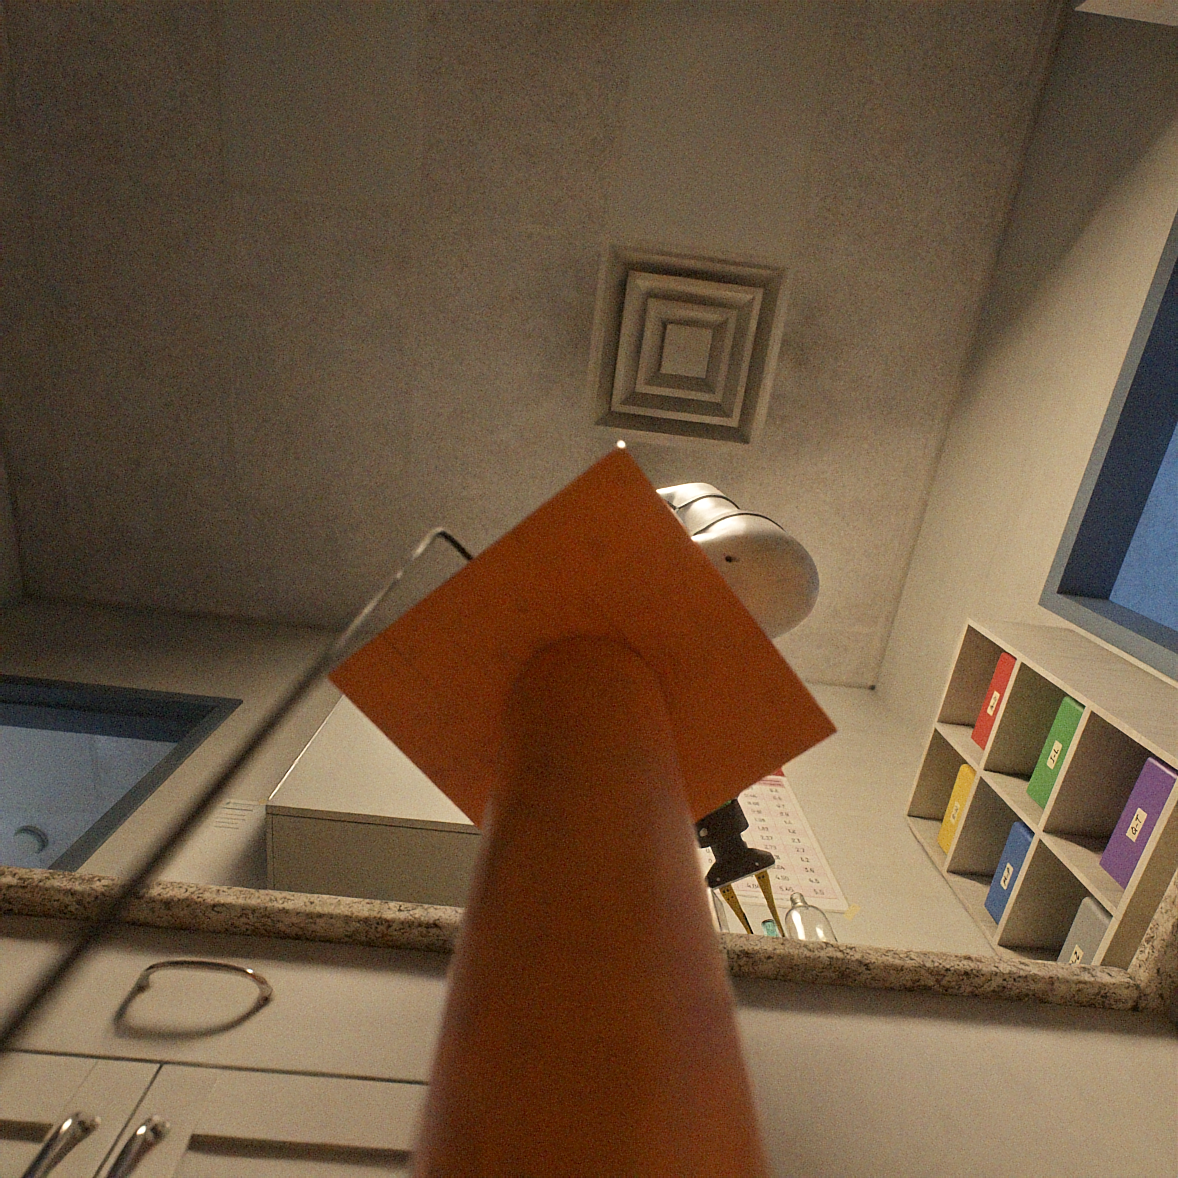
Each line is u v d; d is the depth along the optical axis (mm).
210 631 2458
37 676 2032
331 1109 623
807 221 2163
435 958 789
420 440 2371
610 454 479
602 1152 183
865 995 814
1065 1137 682
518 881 287
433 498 2436
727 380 2325
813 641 2625
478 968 257
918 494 2444
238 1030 681
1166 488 2448
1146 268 1603
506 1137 190
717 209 2149
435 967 778
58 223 2147
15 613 2400
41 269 2189
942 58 2029
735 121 2073
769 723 548
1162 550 2522
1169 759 1102
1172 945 811
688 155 2101
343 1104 629
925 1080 721
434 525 2467
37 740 2732
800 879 1607
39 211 2136
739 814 1166
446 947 799
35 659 2123
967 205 2153
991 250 2195
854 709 2507
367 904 807
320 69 2022
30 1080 615
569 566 504
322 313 2238
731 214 2153
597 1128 188
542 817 322
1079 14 1942
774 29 2000
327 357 2281
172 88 2036
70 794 2814
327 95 2043
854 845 1755
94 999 693
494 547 499
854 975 818
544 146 2092
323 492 2425
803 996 802
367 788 1274
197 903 781
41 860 2920
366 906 804
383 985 748
